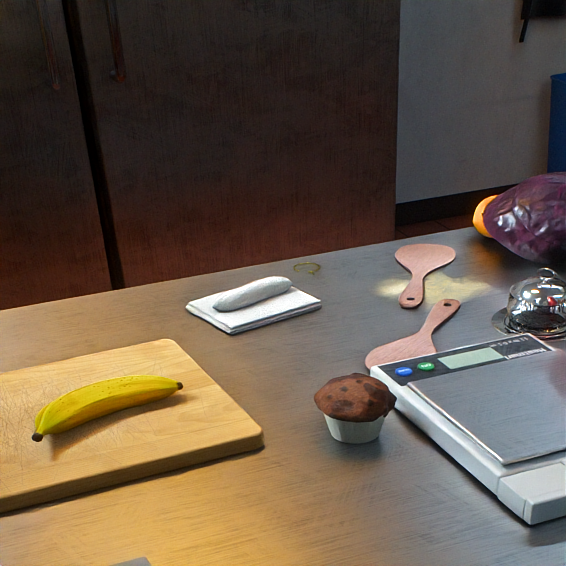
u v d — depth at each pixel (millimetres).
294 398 1181
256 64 2418
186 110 2423
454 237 1549
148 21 2271
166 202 2543
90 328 1331
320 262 1484
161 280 2668
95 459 1051
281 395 1187
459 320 1330
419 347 1260
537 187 1421
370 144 2654
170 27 2296
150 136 2428
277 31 2390
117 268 2638
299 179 2639
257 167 2577
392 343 1269
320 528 987
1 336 1318
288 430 1127
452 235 1555
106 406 1105
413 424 1132
